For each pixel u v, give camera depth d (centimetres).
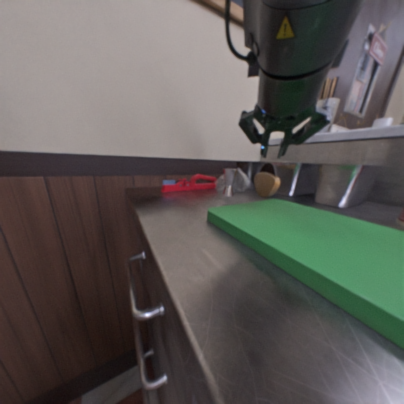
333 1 10.7
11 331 47.3
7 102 34.3
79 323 56.8
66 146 41.0
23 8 31.7
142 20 41.0
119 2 38.0
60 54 35.9
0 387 50.3
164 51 45.2
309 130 23.7
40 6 32.7
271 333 9.1
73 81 38.2
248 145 70.5
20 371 51.8
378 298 9.6
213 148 62.3
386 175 41.5
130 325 68.1
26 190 39.8
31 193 40.4
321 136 53.0
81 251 50.1
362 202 39.6
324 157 53.1
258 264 15.1
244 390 6.8
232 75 57.2
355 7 11.4
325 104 57.5
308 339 8.8
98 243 51.9
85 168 44.3
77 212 46.5
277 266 14.9
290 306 10.8
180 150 56.0
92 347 62.4
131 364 75.2
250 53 18.0
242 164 59.1
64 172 42.4
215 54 52.2
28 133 37.1
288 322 9.7
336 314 10.4
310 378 7.2
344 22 12.0
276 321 9.8
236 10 49.6
